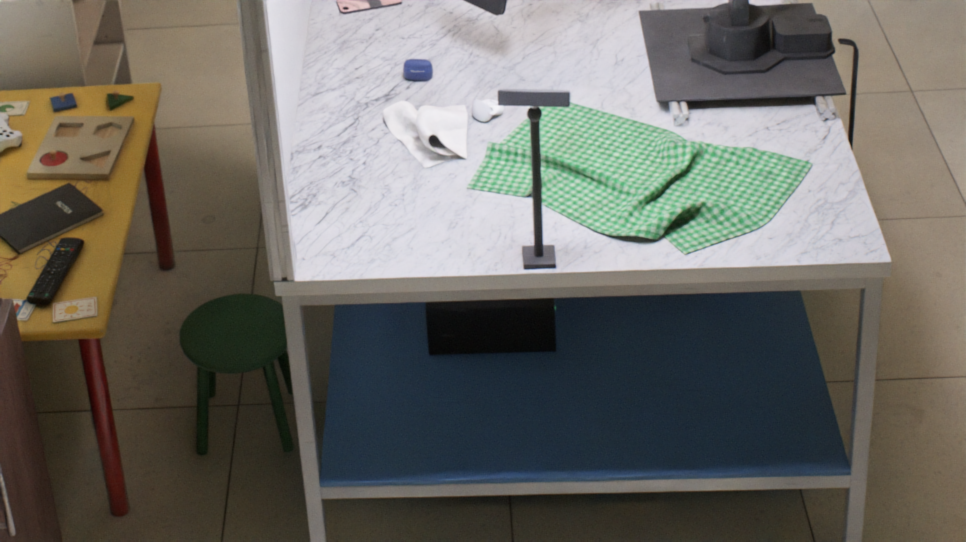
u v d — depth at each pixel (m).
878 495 3.675
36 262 3.746
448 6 4.141
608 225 3.336
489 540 3.654
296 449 3.937
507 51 3.938
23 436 3.338
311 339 4.266
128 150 4.100
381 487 3.515
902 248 4.387
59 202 3.914
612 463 3.499
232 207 4.778
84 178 4.003
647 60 3.856
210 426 4.026
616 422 3.600
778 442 3.512
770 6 3.945
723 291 3.243
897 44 5.235
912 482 3.699
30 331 3.545
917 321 4.143
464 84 3.831
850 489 3.450
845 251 3.216
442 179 3.522
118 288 4.506
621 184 3.412
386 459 3.561
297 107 3.804
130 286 4.509
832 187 3.391
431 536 3.677
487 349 3.812
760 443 3.514
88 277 3.685
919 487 3.685
